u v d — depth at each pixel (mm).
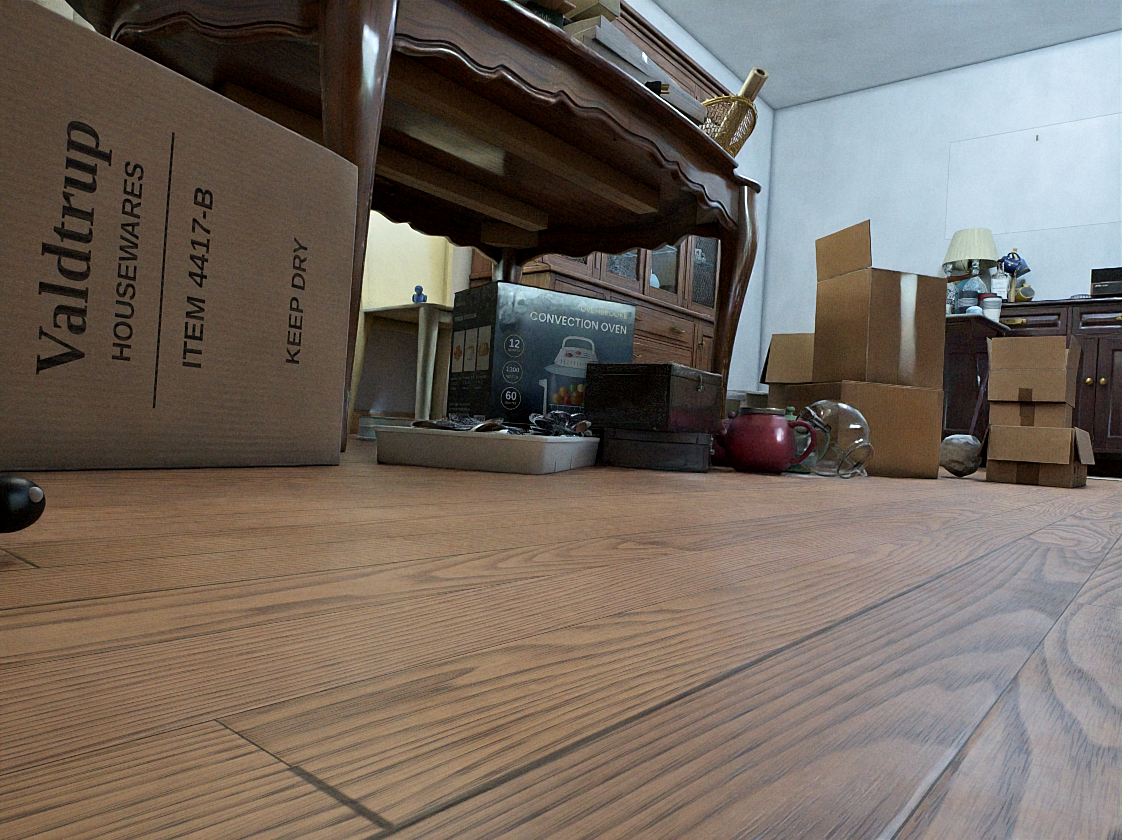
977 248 4212
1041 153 4289
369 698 166
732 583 326
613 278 3267
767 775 140
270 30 1130
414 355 2911
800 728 164
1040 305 3870
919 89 4728
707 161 1775
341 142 1027
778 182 5294
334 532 398
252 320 804
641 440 1388
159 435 713
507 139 1588
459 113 1471
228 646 196
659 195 2024
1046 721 178
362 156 1041
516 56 1253
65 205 626
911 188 4727
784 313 5215
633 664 202
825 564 395
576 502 650
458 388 1754
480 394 1651
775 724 166
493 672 188
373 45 1021
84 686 162
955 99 4592
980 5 3942
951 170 4585
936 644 244
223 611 229
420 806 121
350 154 1030
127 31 1188
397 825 115
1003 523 711
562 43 1277
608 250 2398
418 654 199
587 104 1386
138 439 694
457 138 1732
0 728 139
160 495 511
